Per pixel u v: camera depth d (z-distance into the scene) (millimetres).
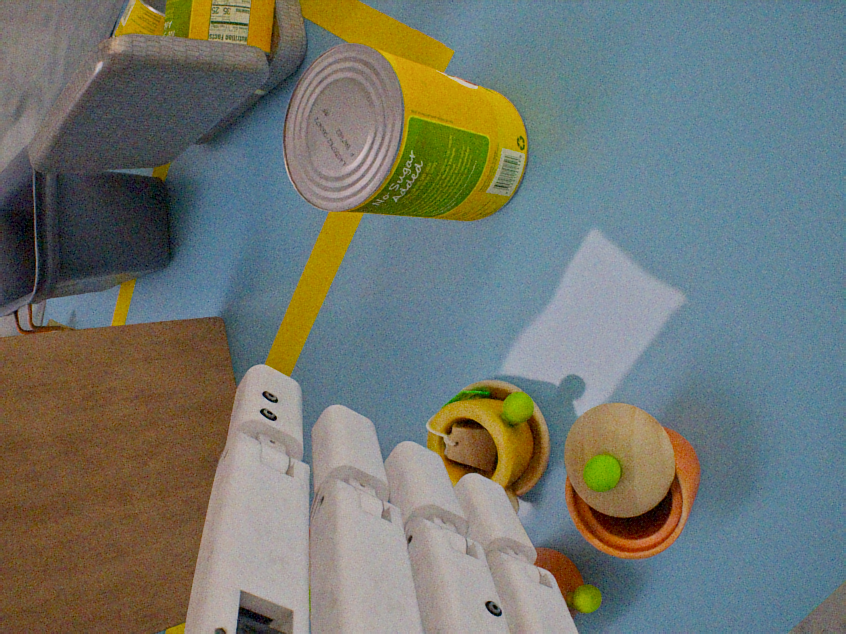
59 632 352
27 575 348
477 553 122
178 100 384
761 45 248
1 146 634
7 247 586
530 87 326
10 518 349
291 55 421
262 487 99
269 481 102
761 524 265
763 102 252
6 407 365
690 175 278
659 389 296
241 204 491
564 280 324
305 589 85
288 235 457
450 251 368
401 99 252
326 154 281
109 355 432
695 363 284
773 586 261
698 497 285
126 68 319
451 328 372
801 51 237
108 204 511
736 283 269
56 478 381
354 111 269
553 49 315
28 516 359
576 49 307
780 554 259
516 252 341
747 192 262
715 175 270
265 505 96
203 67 356
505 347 349
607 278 309
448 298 371
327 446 133
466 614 102
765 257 259
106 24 635
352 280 419
